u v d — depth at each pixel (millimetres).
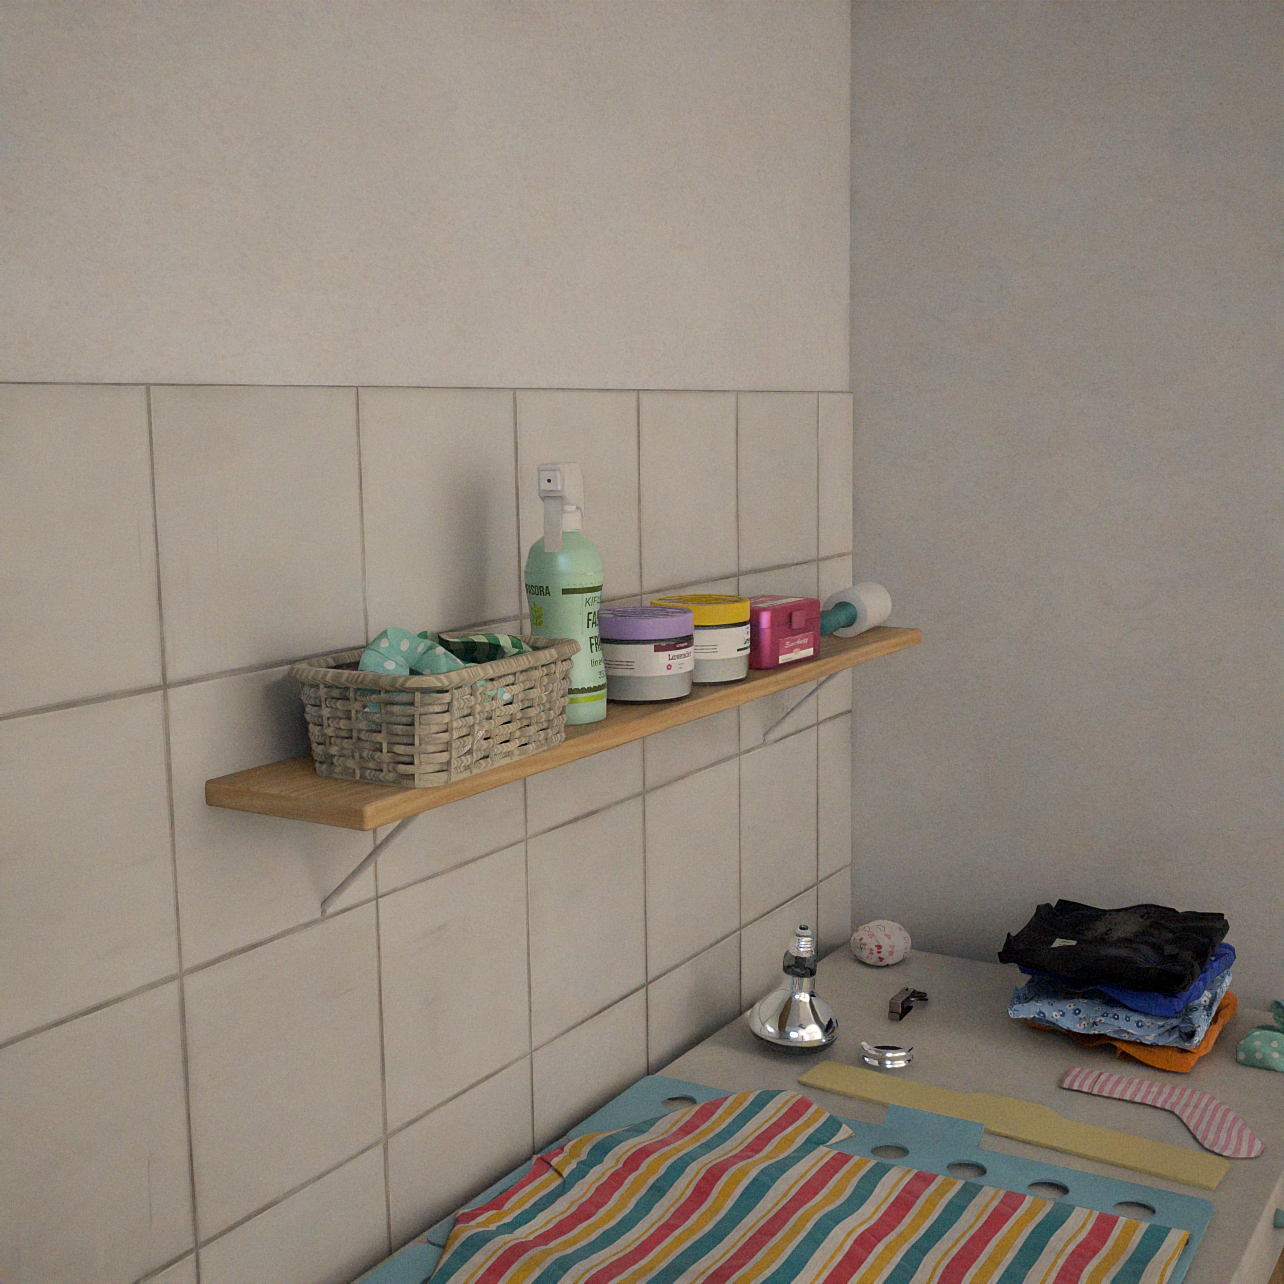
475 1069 1377
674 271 1588
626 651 1343
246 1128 1145
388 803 1034
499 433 1350
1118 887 1856
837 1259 1210
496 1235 1247
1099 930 1665
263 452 1119
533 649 1222
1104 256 1774
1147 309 1757
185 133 1049
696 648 1430
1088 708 1848
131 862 1041
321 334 1169
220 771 1103
